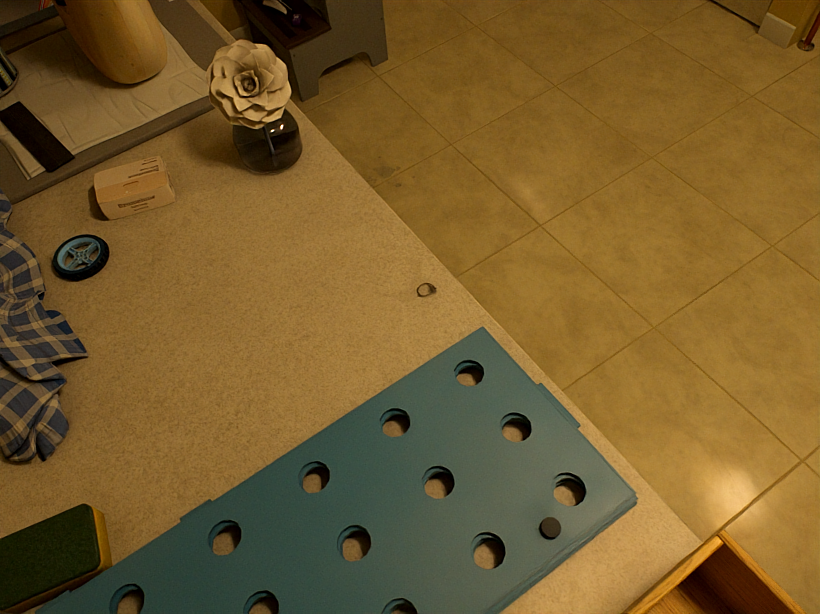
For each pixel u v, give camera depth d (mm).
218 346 743
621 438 1586
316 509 608
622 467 633
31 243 849
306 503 611
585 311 1788
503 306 1817
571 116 2210
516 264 1893
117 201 838
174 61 1014
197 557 593
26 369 696
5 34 1105
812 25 2246
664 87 2250
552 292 1831
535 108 2246
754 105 2169
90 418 706
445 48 2460
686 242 1889
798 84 2207
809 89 2191
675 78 2270
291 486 621
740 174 2012
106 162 922
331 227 828
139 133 932
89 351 752
